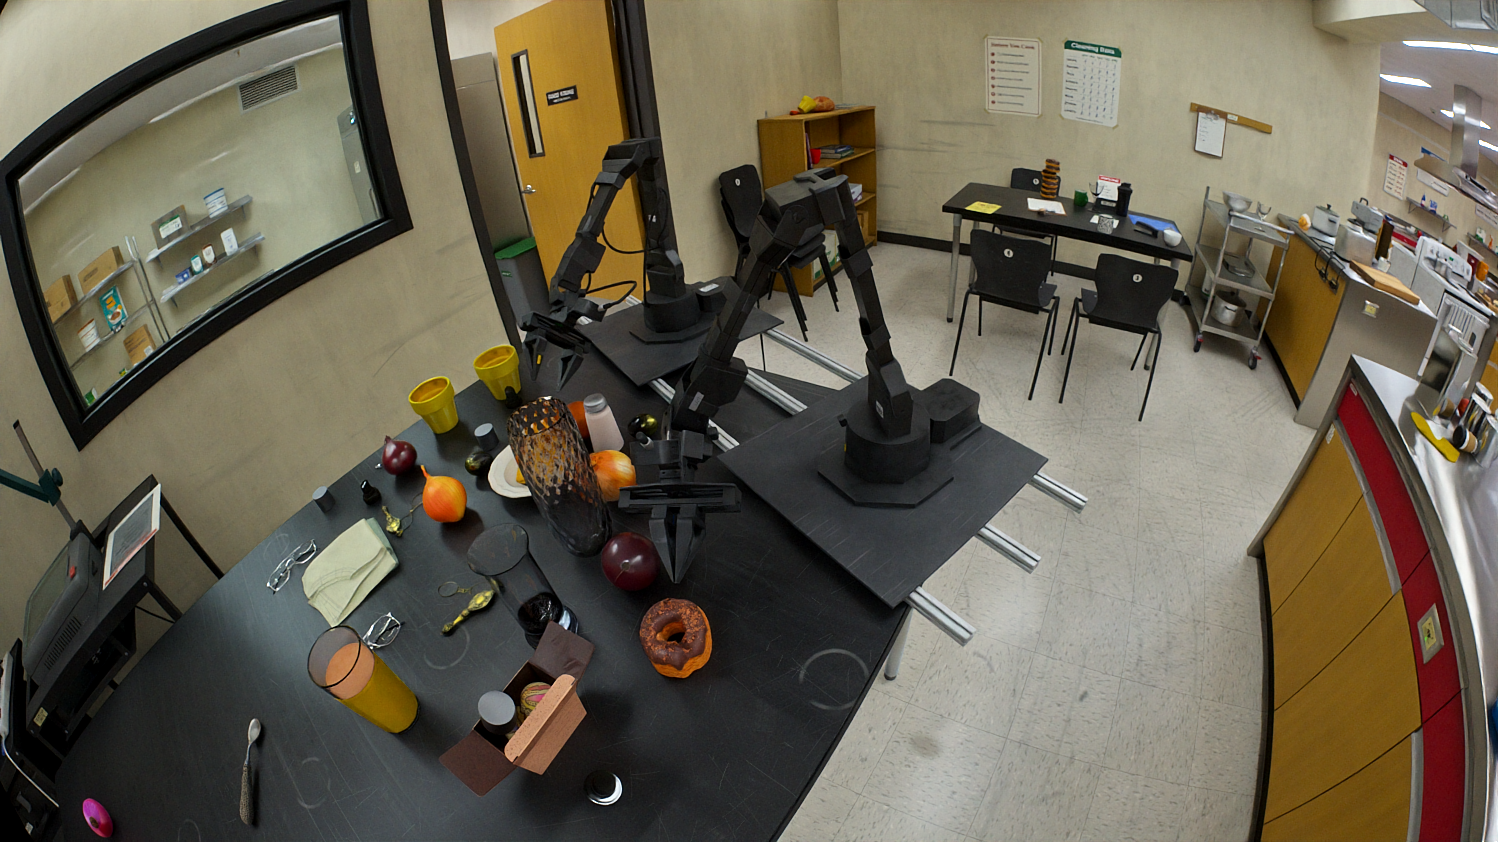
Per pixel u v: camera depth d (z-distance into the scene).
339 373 1.390
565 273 0.943
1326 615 0.809
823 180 0.531
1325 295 1.770
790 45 3.079
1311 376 1.881
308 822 0.321
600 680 0.553
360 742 0.440
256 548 0.706
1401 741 0.307
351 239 1.307
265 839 0.271
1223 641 1.207
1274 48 1.834
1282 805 0.589
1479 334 1.396
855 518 0.713
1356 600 0.690
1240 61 2.061
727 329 0.610
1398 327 1.346
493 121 2.951
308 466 1.331
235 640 0.521
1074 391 2.437
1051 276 3.667
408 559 0.710
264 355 1.130
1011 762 1.097
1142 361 2.615
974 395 0.834
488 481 0.865
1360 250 1.562
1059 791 0.993
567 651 0.514
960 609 1.539
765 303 3.517
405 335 1.591
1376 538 0.681
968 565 1.678
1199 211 2.820
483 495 0.834
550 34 2.216
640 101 2.278
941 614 0.578
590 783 0.422
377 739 0.449
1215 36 2.079
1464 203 2.230
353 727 0.455
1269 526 1.342
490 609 0.637
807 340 3.031
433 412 0.950
